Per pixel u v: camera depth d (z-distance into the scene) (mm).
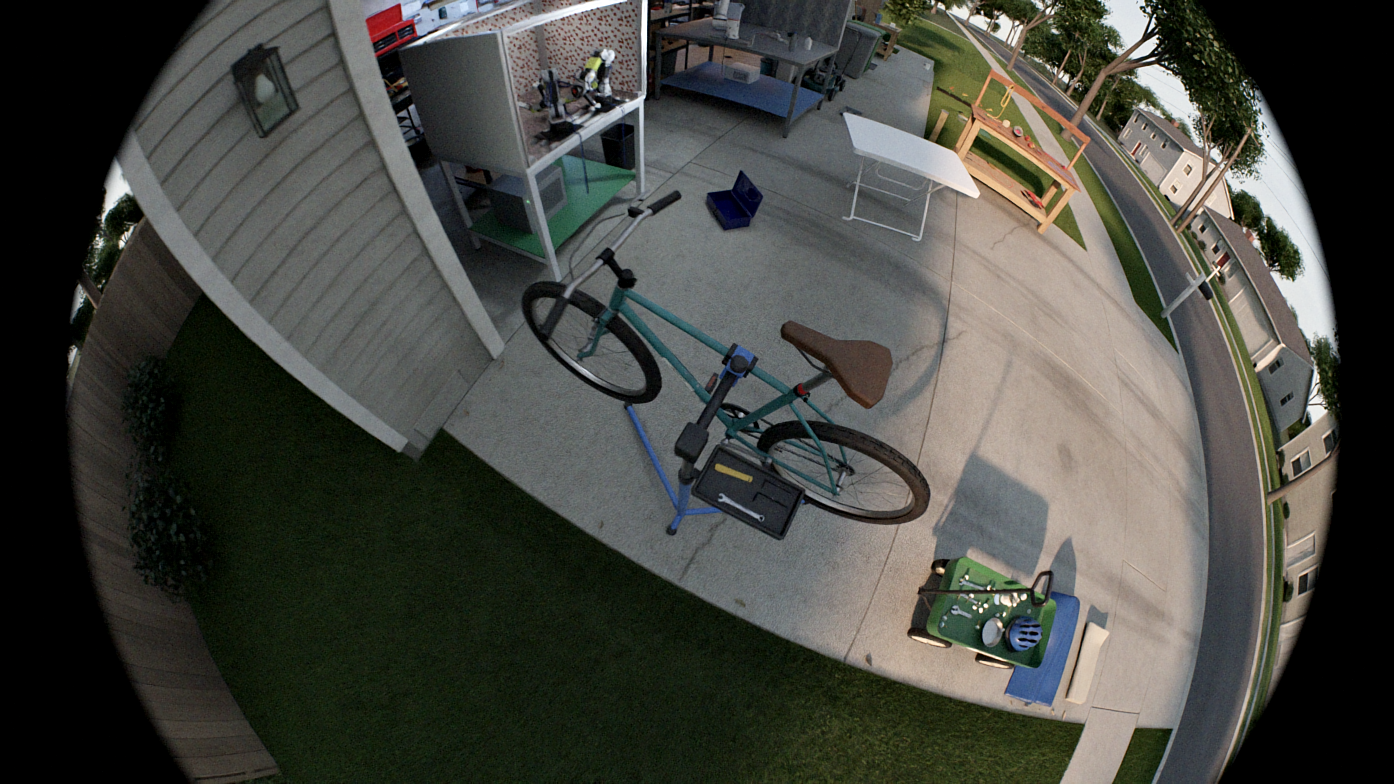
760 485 1162
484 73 1145
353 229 972
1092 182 5664
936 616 1432
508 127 1396
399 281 1306
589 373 1768
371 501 1717
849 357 852
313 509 1623
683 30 2978
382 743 1120
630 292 1068
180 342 1907
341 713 1122
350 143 762
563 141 1737
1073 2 5975
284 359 880
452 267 1525
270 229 633
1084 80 22539
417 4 3543
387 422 1554
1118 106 23127
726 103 3828
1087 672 1473
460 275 1598
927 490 1123
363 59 578
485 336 1986
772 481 1170
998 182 3474
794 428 1215
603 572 1745
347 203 890
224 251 491
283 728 888
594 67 1614
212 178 330
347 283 1054
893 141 2445
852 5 4449
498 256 2529
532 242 2286
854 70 4796
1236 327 6746
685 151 3234
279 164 549
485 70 1129
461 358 1924
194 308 2154
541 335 828
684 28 3033
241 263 573
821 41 3238
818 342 862
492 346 2084
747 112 3749
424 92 1311
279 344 839
